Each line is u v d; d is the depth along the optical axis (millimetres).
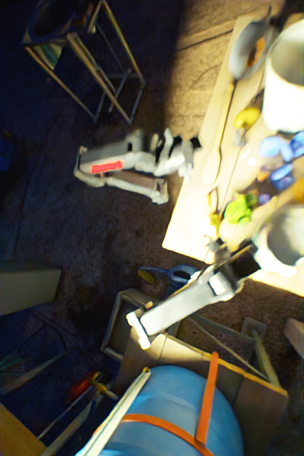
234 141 829
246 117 767
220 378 753
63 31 1134
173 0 1878
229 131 849
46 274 1742
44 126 2246
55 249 1978
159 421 521
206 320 1234
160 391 647
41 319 1941
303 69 697
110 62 2037
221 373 754
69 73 2221
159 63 1837
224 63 891
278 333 1296
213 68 1655
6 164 2313
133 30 1992
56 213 2028
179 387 671
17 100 2482
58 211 2022
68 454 1687
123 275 1704
